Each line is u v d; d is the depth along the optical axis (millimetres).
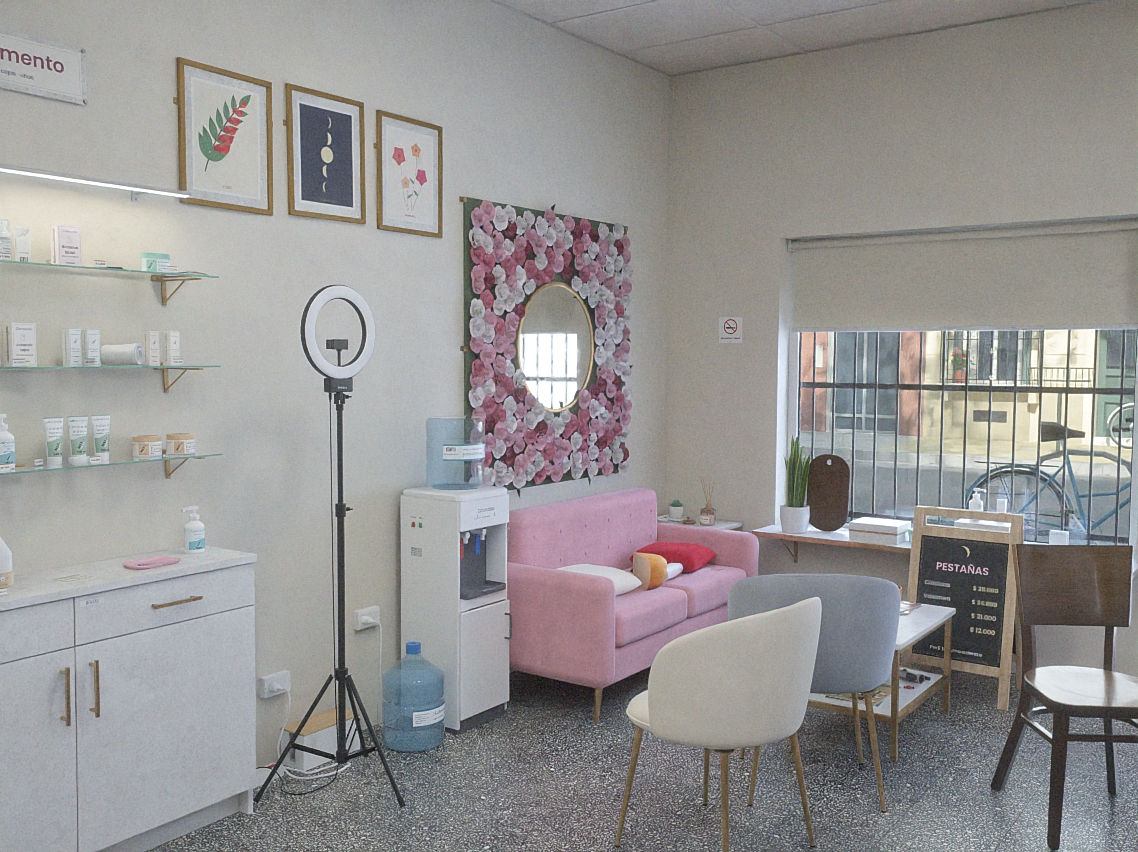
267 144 3779
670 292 6073
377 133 4205
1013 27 4973
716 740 3015
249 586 3453
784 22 5028
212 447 3658
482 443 4322
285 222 3868
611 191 5577
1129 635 4831
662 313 6053
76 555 3283
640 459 5928
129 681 3125
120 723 3109
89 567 3241
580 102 5318
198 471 3617
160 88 3447
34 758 2911
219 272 3651
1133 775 3902
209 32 3585
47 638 2922
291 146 3856
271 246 3822
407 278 4384
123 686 3111
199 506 3627
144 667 3162
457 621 4198
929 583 4818
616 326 5590
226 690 3400
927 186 5227
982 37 5052
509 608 4521
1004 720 4456
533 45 4994
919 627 4196
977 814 3553
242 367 3743
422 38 4398
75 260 3126
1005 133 5014
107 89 3303
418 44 4381
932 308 5361
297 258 3919
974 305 5246
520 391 4935
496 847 3287
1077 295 4985
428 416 4521
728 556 5391
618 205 5637
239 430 3744
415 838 3346
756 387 5799
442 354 4575
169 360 3379
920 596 4832
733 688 2976
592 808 3566
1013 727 3675
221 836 3364
